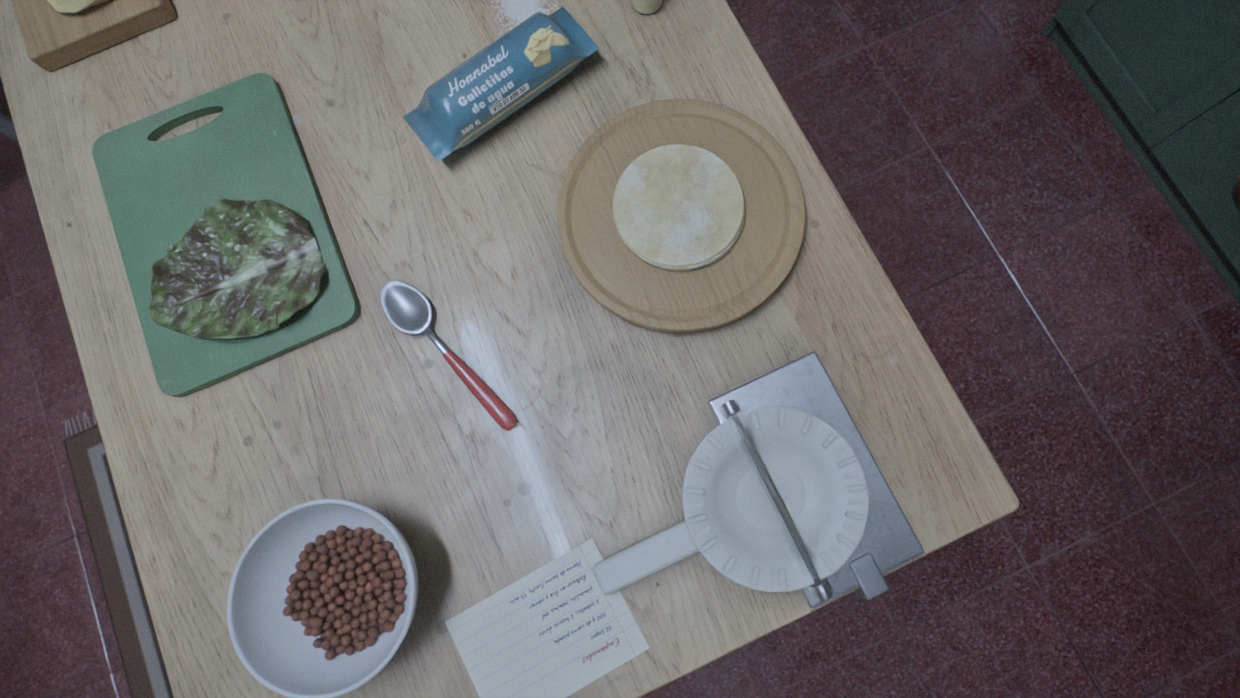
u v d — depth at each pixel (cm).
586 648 52.7
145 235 60.7
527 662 52.6
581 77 63.8
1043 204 140.2
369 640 50.4
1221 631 121.3
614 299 57.0
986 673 121.2
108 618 128.9
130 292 60.7
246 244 58.7
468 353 58.3
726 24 64.5
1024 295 136.2
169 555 55.5
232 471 56.8
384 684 52.7
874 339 57.3
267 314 57.8
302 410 57.8
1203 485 126.9
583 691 52.1
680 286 57.0
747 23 152.2
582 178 59.6
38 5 65.0
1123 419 130.1
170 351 58.2
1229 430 128.9
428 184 62.0
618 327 58.3
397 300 59.2
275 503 56.1
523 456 56.2
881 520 53.3
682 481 55.3
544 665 52.5
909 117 145.9
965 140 144.0
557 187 61.4
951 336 134.8
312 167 62.8
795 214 58.0
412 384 57.9
